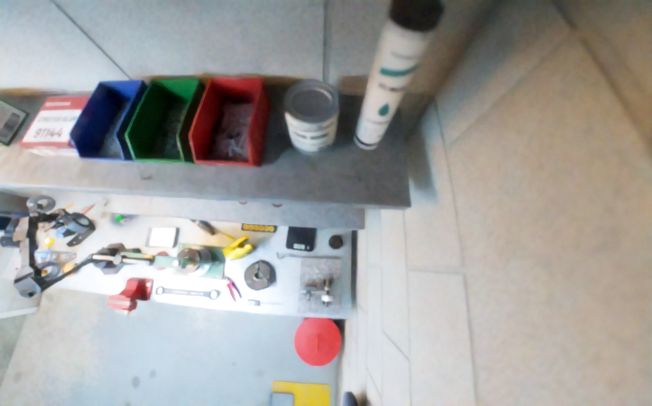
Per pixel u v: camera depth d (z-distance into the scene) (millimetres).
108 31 295
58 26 282
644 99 117
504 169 234
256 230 1199
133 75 382
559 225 168
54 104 361
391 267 619
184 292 1068
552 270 171
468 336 270
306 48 329
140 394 1572
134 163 366
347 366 1235
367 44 316
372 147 375
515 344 199
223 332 1770
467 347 269
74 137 309
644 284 112
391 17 175
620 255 126
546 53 181
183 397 1581
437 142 395
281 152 377
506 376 204
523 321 194
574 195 158
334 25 290
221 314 1821
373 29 292
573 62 158
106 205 1231
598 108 141
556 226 171
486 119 265
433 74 360
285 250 1167
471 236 287
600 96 140
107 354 1663
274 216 723
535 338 179
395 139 391
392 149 383
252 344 1745
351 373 1089
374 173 366
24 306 1662
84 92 423
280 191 352
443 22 272
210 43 321
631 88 123
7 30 282
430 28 170
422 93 410
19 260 1096
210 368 1667
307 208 735
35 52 323
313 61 353
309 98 307
